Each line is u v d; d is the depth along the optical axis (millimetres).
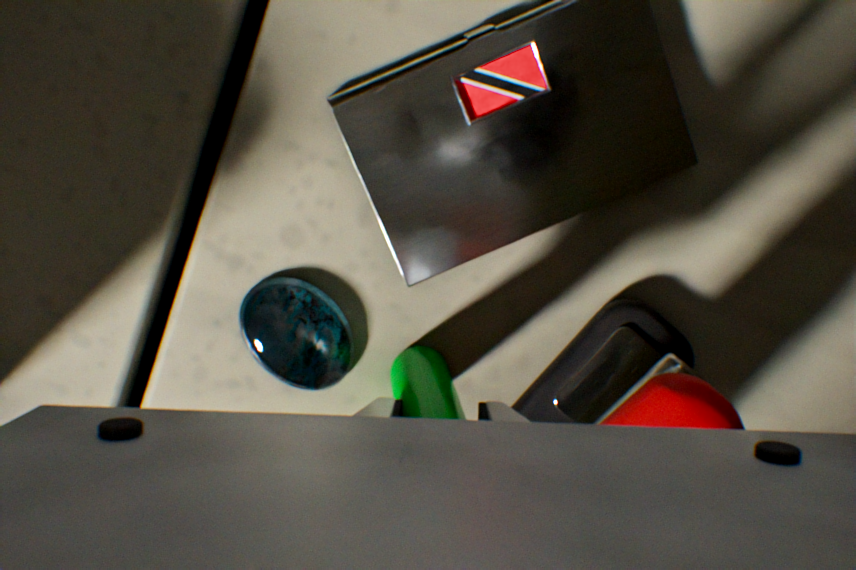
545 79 225
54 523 83
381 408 203
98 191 228
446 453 110
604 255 249
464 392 256
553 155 233
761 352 263
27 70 218
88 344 240
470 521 87
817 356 266
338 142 232
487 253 239
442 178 231
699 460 111
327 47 225
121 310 238
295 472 101
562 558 79
